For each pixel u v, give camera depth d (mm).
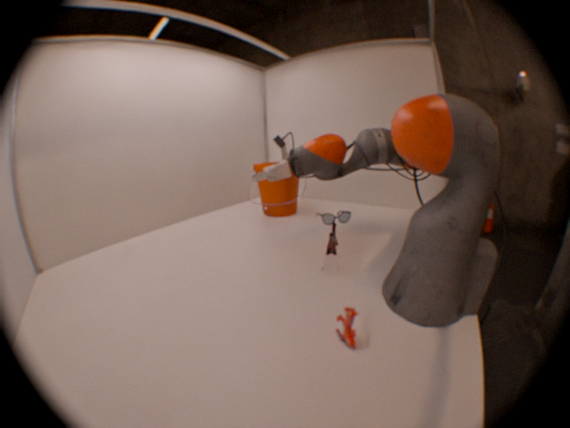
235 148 1314
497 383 309
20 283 203
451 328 256
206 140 1119
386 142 593
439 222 288
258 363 268
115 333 273
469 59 1718
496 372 372
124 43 529
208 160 1156
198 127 1055
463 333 230
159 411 145
